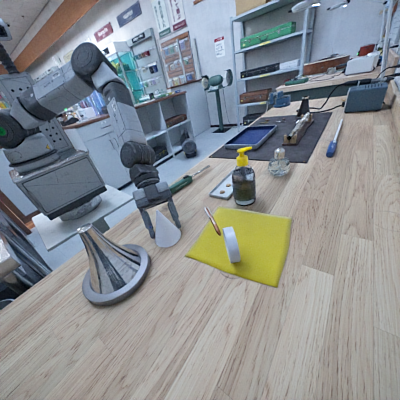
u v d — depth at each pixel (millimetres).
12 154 617
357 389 210
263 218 468
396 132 691
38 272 1019
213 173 741
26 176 621
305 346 250
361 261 328
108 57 4747
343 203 454
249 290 328
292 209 474
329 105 1199
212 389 235
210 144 3604
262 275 344
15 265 475
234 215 501
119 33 4726
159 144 3477
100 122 2274
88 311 360
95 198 831
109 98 516
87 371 279
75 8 4642
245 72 3253
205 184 680
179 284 367
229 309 309
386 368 219
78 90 573
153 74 4809
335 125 889
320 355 240
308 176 582
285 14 2840
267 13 2948
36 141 642
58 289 421
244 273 355
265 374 236
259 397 221
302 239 393
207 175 738
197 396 233
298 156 699
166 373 258
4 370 305
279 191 549
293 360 241
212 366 253
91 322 341
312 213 448
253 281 340
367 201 443
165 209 599
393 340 237
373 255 332
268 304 303
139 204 466
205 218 519
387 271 306
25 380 287
